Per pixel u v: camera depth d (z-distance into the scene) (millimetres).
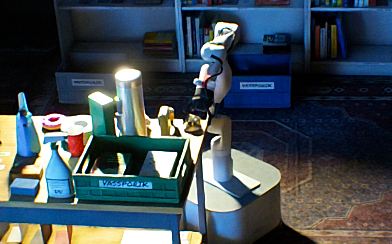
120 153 3808
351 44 6253
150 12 6365
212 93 3986
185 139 3795
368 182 5020
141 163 3855
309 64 6073
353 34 6220
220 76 4347
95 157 3888
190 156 3817
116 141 3850
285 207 4868
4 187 3782
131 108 3798
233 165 4679
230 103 5781
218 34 4307
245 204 4385
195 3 6035
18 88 6199
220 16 6229
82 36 6531
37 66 6465
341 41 6008
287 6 5935
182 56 6183
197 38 6161
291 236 4653
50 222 3762
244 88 5721
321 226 4709
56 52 6649
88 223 3736
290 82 5671
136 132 3854
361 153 5270
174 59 6214
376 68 6039
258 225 4514
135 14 6389
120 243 4350
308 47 6016
